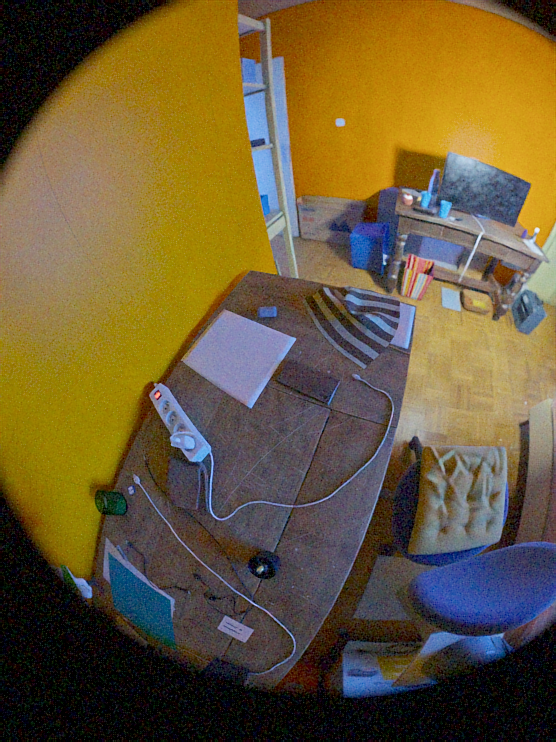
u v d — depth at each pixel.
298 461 0.410
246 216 0.754
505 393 1.172
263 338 0.612
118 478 0.310
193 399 0.490
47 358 0.168
